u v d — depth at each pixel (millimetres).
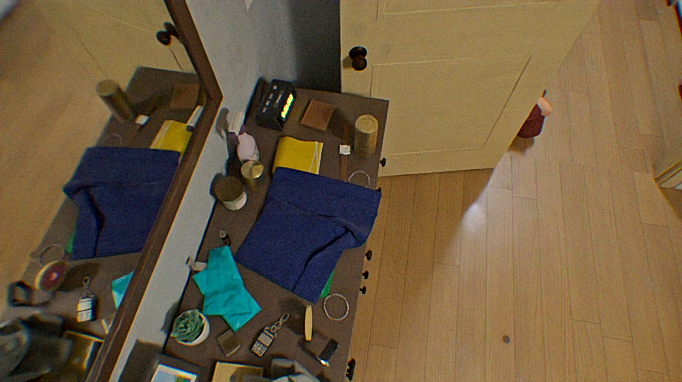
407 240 2115
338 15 1655
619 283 2006
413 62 1533
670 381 1808
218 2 1138
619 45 2737
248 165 1267
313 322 1140
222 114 1278
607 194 2229
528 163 2323
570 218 2166
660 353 1860
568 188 2248
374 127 1268
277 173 1331
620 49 2720
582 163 2320
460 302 1968
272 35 1647
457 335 1899
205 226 1280
